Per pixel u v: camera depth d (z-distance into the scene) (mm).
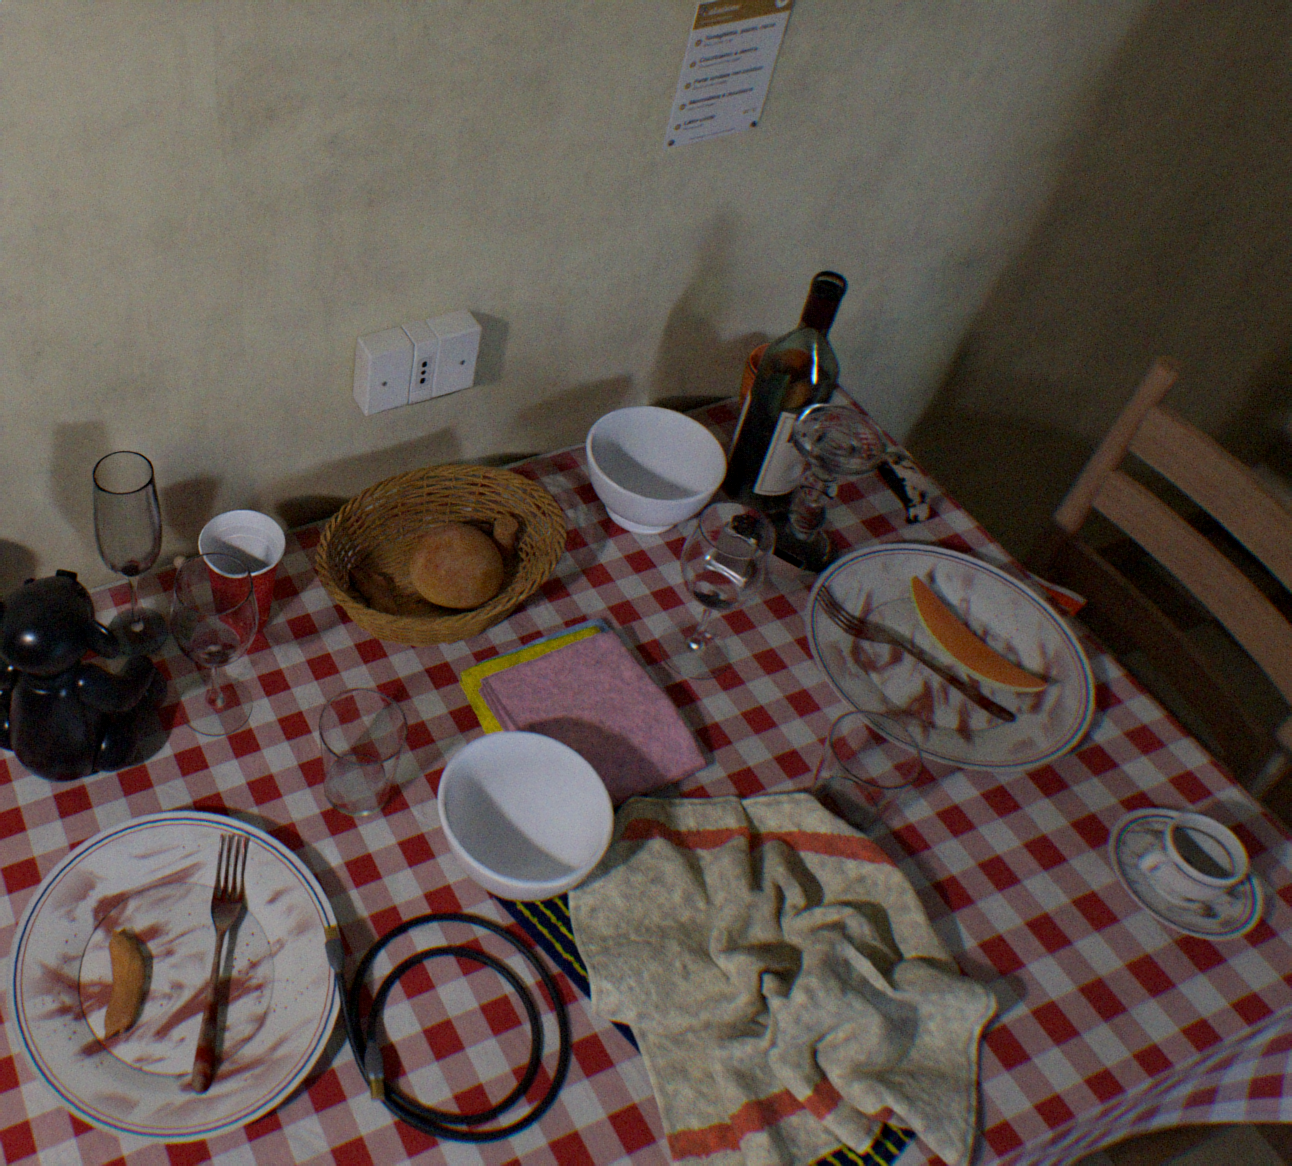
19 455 1248
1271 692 2241
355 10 1082
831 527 1460
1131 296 1842
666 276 1439
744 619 1369
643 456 1486
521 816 1182
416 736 1264
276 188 1165
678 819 1200
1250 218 1831
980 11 1363
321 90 1118
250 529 1321
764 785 1236
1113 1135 1161
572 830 1159
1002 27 1391
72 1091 1016
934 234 1576
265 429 1353
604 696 1270
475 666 1299
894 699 1298
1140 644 1595
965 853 1192
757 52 1276
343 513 1369
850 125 1398
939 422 1860
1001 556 1435
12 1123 1018
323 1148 1011
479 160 1233
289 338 1285
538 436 1532
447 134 1200
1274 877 1182
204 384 1281
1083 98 1519
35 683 1129
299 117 1127
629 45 1214
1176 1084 1129
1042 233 1661
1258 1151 1737
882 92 1384
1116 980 1114
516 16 1146
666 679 1316
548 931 1129
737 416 1578
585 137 1266
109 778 1226
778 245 1478
